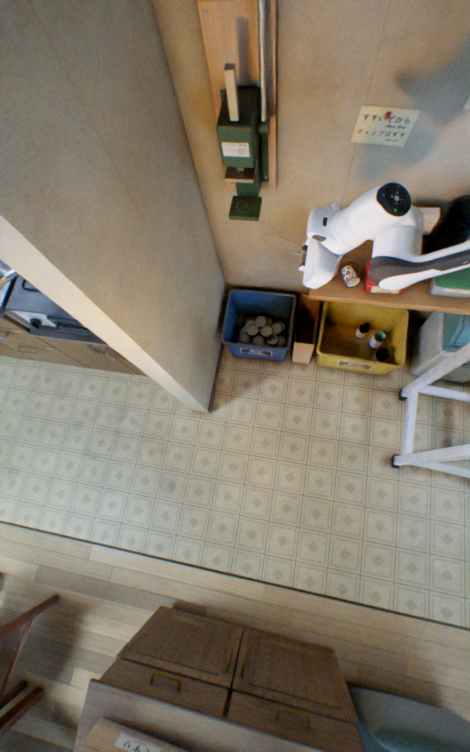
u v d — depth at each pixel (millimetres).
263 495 1790
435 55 782
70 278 629
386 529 1681
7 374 2166
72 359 1873
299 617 1615
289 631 1603
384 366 1722
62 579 1779
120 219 768
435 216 1124
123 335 878
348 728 1022
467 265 667
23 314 1384
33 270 614
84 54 588
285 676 1225
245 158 932
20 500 1923
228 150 917
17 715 1473
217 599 1674
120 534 1812
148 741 942
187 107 997
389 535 1673
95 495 1885
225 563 1716
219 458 1869
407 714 1134
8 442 2032
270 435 1875
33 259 575
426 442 1777
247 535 1743
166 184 981
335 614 1603
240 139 881
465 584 1581
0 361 2199
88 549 1807
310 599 1631
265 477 1814
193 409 1915
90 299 698
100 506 1865
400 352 1711
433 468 1549
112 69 669
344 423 1850
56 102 541
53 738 1584
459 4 696
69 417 2035
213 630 1469
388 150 1015
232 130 861
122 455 1934
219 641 1386
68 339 1479
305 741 932
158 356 1092
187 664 1190
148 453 1920
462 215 1074
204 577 1708
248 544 1730
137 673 1099
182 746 948
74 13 554
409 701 1318
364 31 763
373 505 1719
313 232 769
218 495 1814
